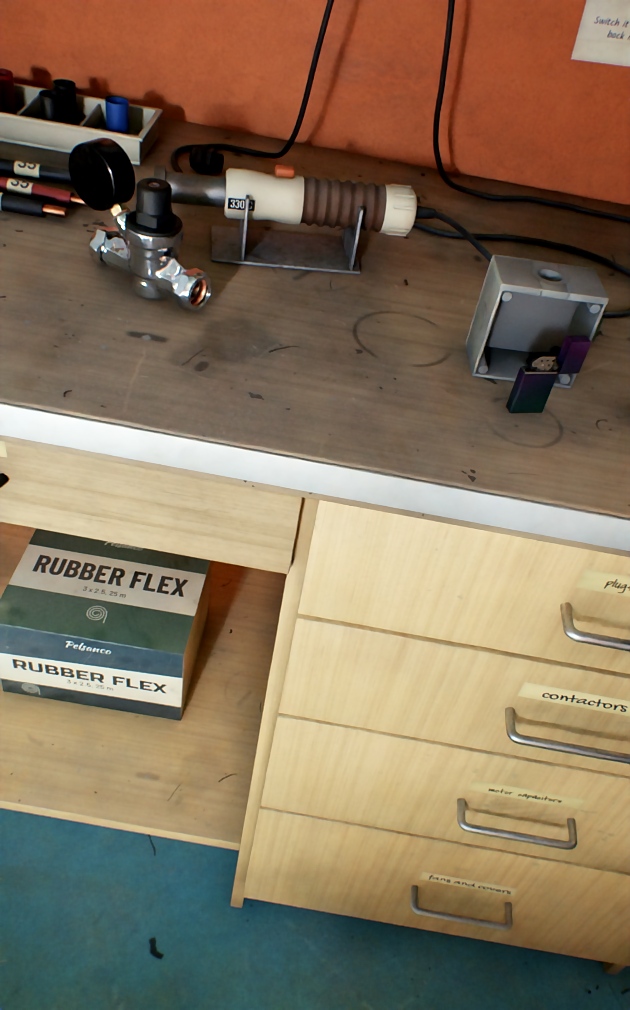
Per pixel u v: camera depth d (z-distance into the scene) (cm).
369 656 73.9
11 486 65.4
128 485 63.8
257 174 74.0
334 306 73.4
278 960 115.6
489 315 64.9
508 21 90.6
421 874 101.7
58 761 113.1
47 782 110.7
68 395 58.9
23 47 98.1
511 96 95.6
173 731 118.9
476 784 86.2
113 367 62.1
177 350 64.9
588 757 80.6
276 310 71.5
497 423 63.9
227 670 127.7
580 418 66.1
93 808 109.1
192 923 117.5
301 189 74.2
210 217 82.6
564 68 93.1
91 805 109.3
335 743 84.1
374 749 84.0
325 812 94.1
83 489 64.7
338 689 77.8
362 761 85.8
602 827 89.2
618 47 91.0
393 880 103.8
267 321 69.9
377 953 118.1
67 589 114.5
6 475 64.5
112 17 94.9
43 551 118.8
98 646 109.9
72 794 110.0
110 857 122.5
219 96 99.3
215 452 58.1
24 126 87.4
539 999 116.8
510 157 100.2
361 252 81.8
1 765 111.5
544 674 72.8
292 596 72.5
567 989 118.3
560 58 92.4
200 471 59.5
